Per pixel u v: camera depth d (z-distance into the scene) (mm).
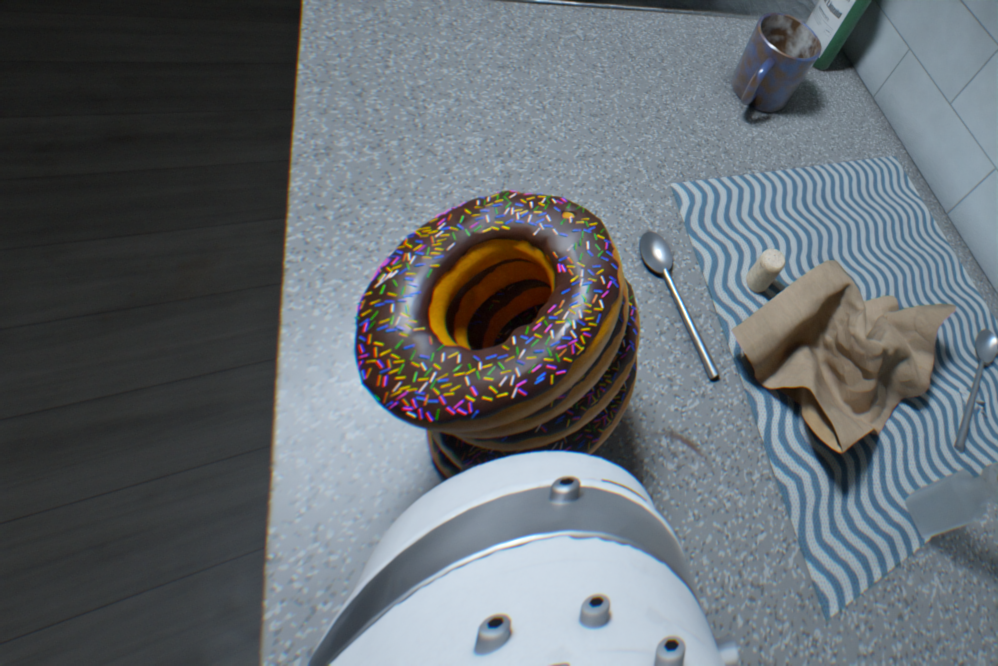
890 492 444
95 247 983
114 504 807
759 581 367
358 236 394
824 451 441
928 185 734
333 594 281
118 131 1113
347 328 357
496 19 586
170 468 855
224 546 829
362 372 211
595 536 111
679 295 465
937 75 715
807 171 646
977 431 517
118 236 1008
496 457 275
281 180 1190
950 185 703
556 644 81
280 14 1442
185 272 1018
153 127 1146
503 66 550
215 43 1317
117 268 979
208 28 1332
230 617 789
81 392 864
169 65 1238
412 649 83
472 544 105
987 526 462
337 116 444
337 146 428
